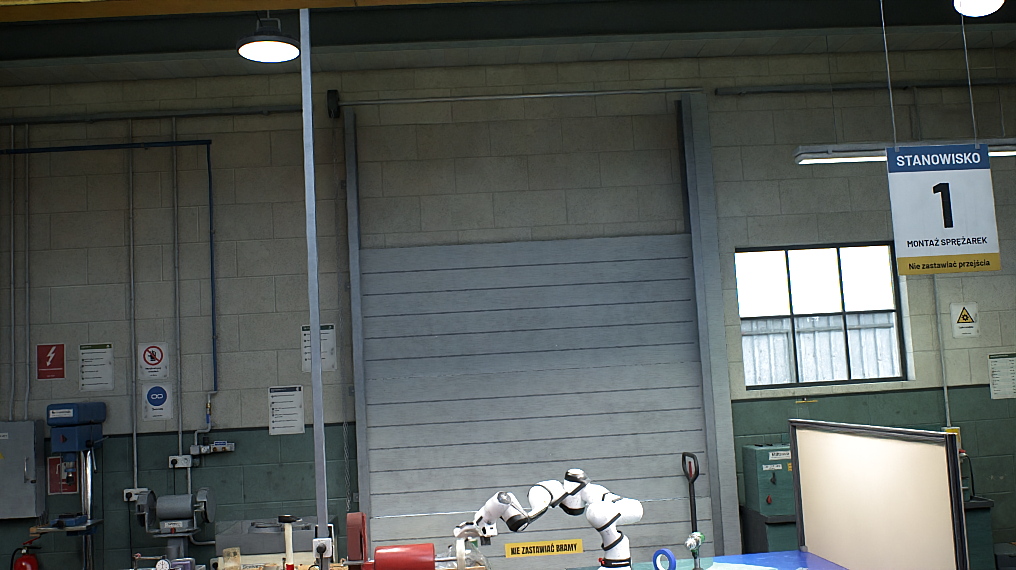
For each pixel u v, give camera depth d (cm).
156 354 639.4
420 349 642.9
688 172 651.1
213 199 652.1
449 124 664.8
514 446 634.1
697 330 652.8
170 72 646.7
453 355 643.5
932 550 367.0
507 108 667.9
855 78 681.8
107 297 642.0
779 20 567.8
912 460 380.0
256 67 647.4
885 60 684.3
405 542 619.4
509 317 647.9
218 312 644.4
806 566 455.8
